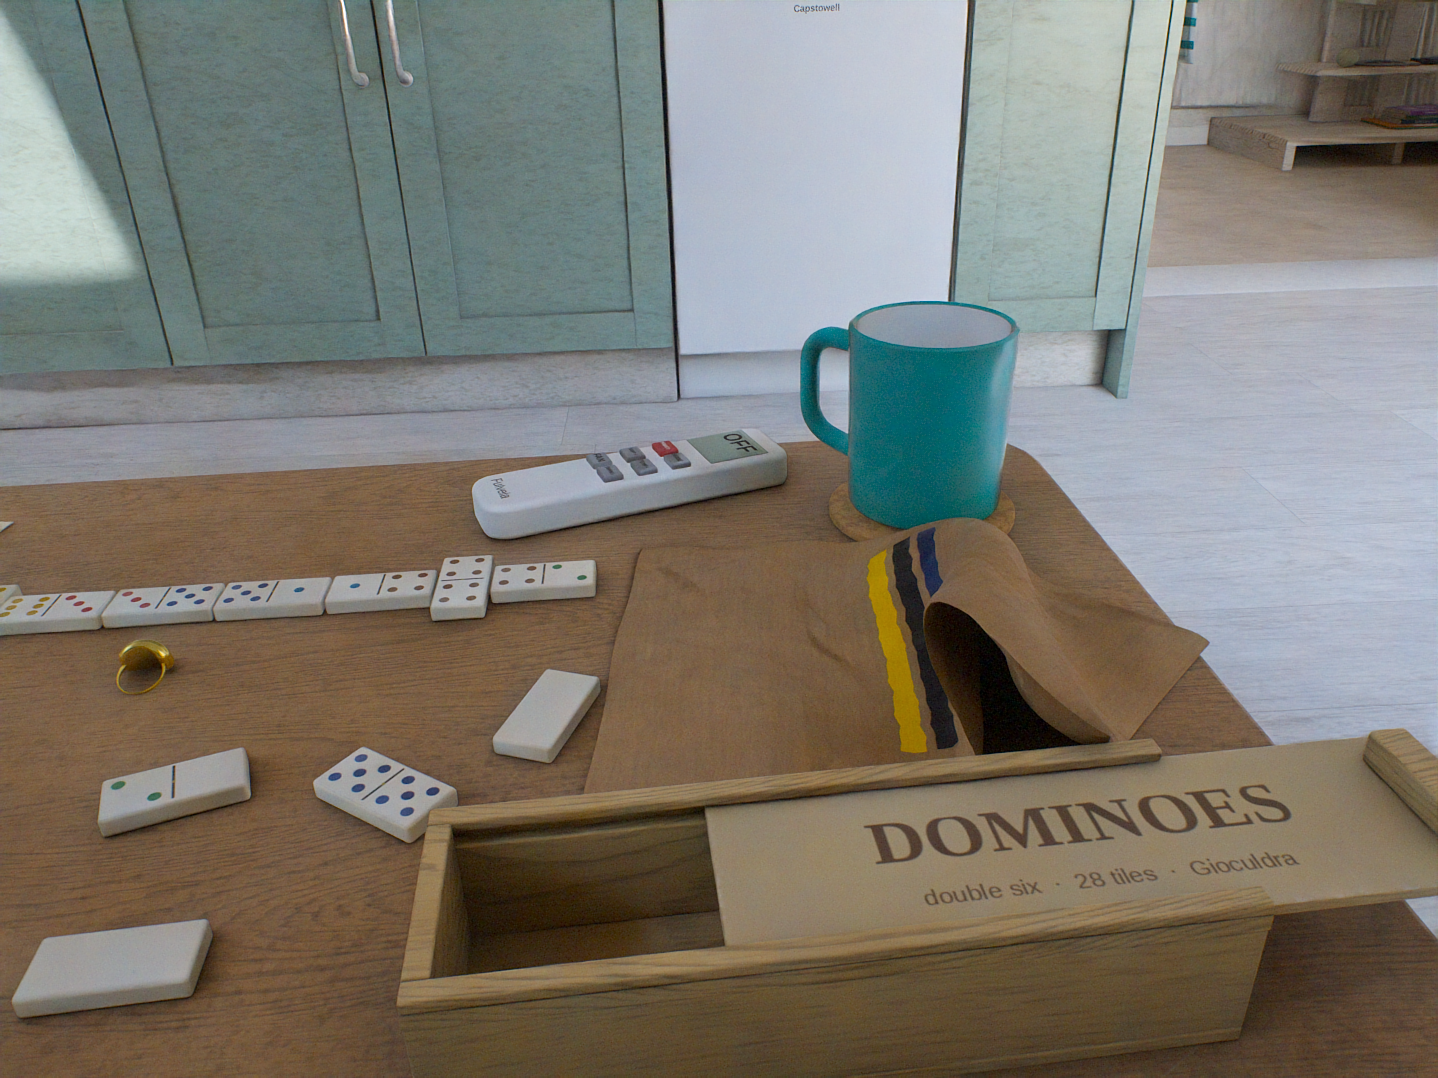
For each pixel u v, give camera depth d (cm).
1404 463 163.7
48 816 39.4
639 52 161.1
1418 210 314.2
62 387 186.6
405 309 176.5
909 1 160.4
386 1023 31.4
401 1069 30.0
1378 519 148.2
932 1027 28.4
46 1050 30.8
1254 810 31.6
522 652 48.0
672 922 33.7
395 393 190.0
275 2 156.5
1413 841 30.3
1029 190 173.7
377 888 36.0
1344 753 33.7
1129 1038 29.6
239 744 42.8
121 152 163.7
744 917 28.5
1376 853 30.0
